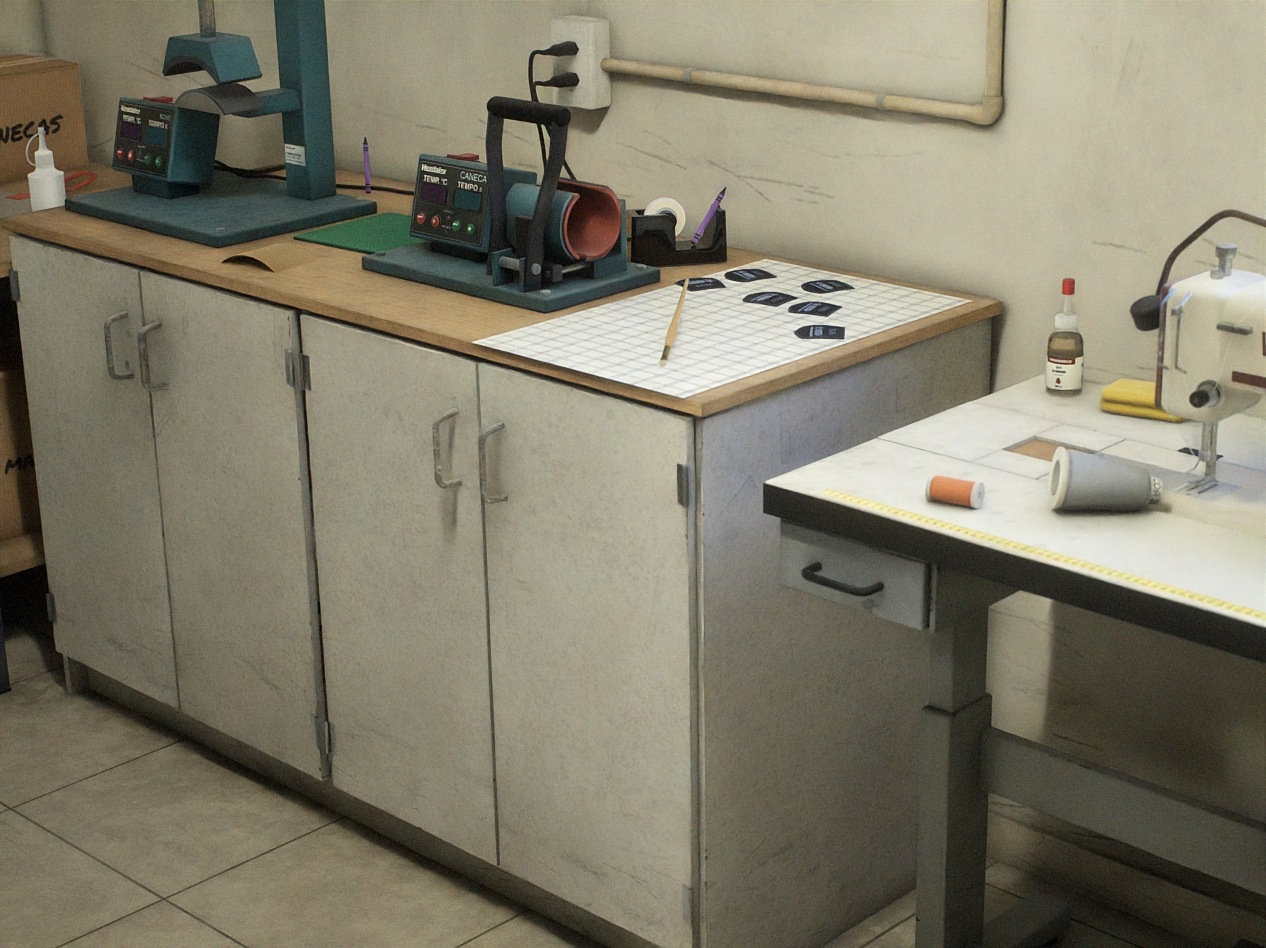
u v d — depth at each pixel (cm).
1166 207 271.5
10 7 430.8
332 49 376.0
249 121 397.4
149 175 349.1
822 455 272.3
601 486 266.4
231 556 327.0
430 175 311.1
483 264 306.3
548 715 284.4
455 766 301.2
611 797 279.7
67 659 373.4
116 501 346.0
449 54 355.7
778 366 264.3
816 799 287.3
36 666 386.8
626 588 267.8
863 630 286.7
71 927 303.9
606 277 298.2
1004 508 234.3
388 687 307.5
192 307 317.8
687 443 254.5
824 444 272.1
